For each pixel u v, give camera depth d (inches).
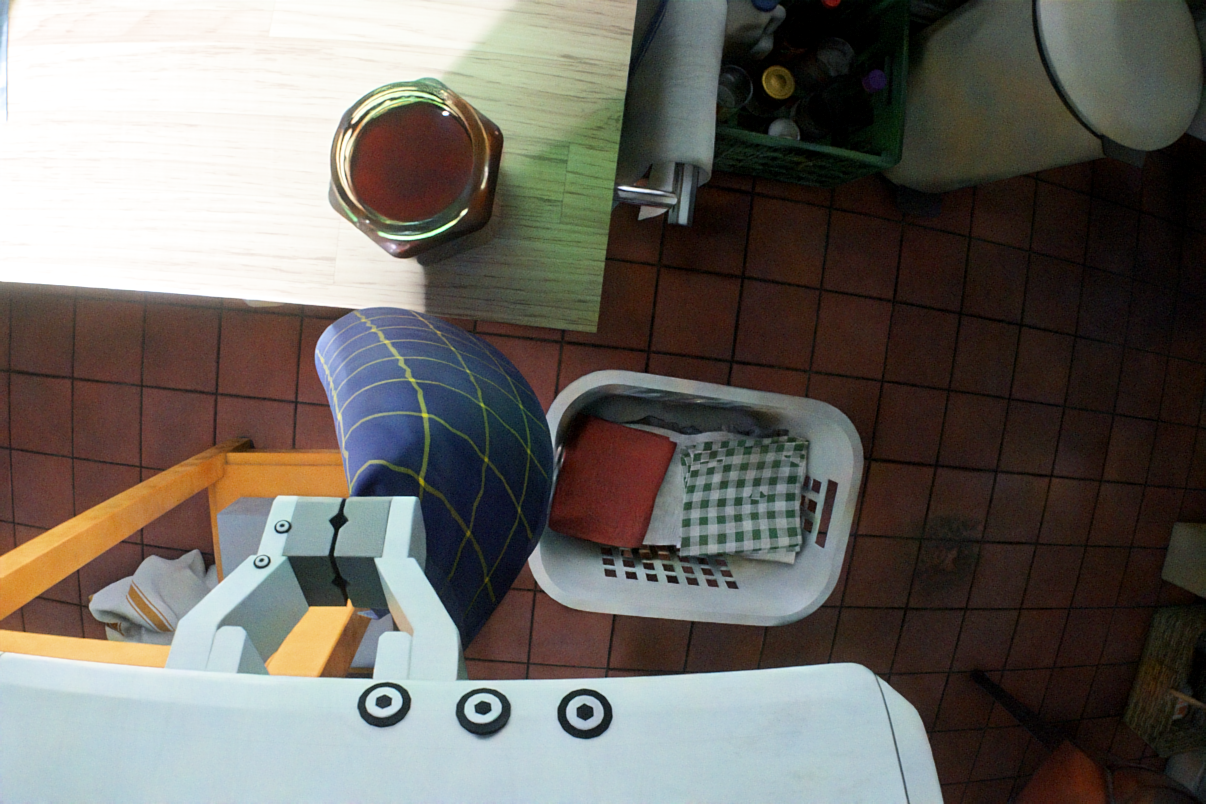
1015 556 57.36
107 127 12.95
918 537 56.03
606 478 45.58
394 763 3.81
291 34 13.15
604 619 53.91
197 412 48.27
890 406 53.86
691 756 3.96
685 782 3.84
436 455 7.34
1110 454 57.10
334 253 13.97
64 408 46.95
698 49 16.65
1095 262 54.17
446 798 3.69
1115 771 42.84
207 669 4.42
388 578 5.15
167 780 3.56
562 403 40.75
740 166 48.51
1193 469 58.71
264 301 29.99
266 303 30.48
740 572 49.19
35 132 12.73
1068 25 27.70
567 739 4.00
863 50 49.46
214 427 48.67
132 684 3.98
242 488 43.70
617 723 4.09
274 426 49.07
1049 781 44.03
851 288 52.12
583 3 13.72
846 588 55.84
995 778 61.39
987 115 35.33
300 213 13.76
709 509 46.68
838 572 44.26
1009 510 56.56
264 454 43.99
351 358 10.13
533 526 9.62
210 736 3.79
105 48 12.66
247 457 43.89
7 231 12.97
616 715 4.13
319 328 48.42
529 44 13.74
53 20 12.36
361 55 13.40
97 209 13.20
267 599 5.15
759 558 47.54
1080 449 56.59
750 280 51.25
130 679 4.01
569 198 14.32
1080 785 41.96
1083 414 56.12
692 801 3.76
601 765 3.90
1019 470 56.10
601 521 45.82
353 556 5.30
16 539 47.87
